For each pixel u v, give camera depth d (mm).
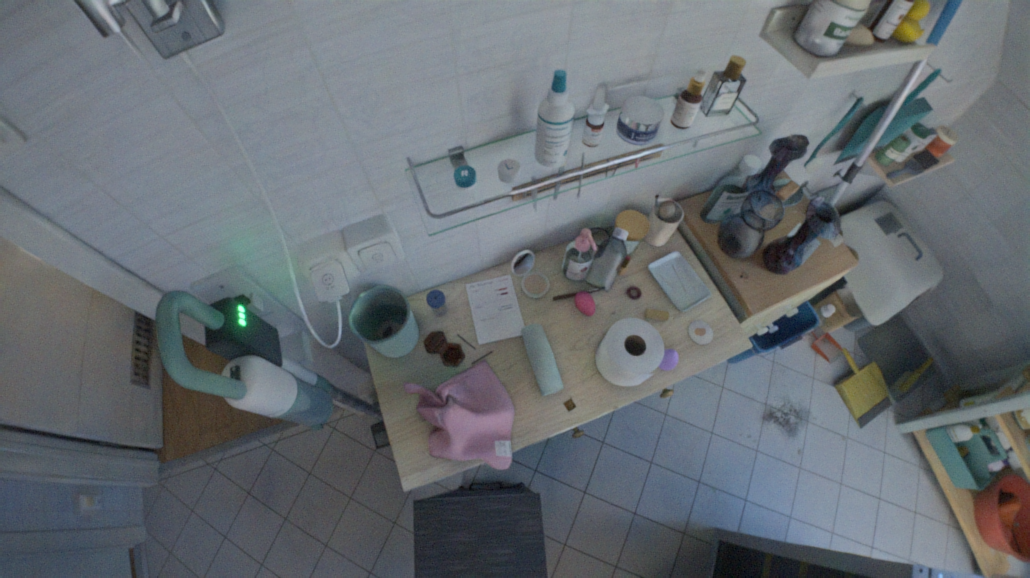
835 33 444
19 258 1056
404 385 739
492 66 453
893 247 1324
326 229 600
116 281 489
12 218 337
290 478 1468
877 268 1347
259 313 701
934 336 1472
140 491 1449
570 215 826
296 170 483
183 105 350
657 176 806
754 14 489
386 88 431
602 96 473
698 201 923
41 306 1112
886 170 1051
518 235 823
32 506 965
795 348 1570
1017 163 958
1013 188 997
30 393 989
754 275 832
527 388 779
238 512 1417
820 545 1241
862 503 1283
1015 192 994
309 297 743
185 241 504
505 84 483
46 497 1027
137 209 426
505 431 742
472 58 435
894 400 1434
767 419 1457
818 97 729
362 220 612
